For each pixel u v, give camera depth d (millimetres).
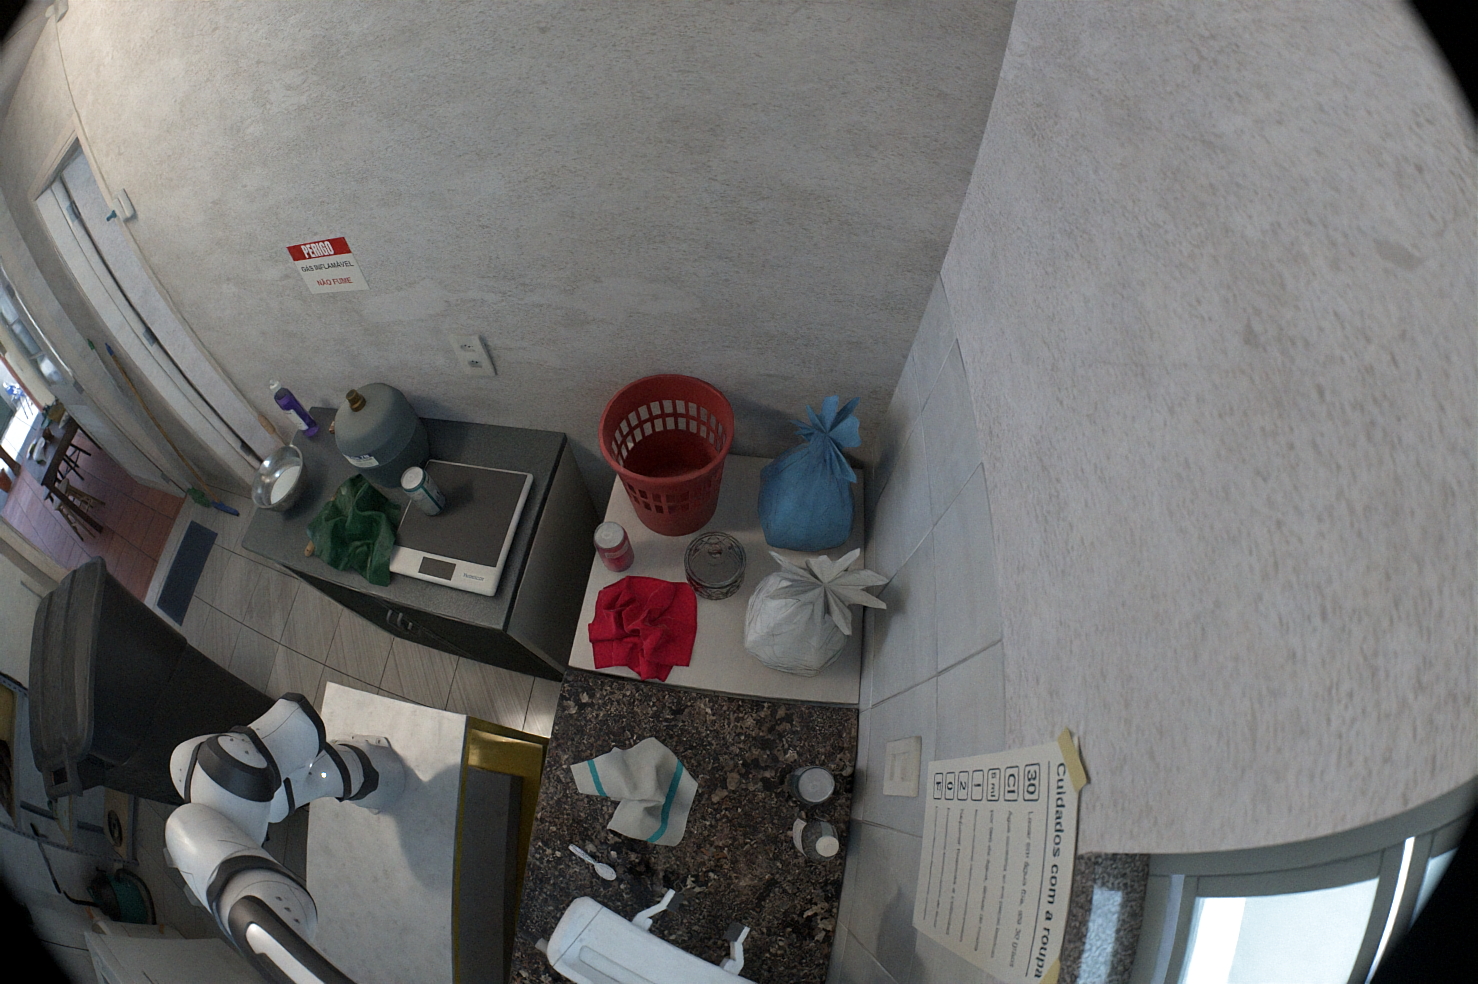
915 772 538
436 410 1236
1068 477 360
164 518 2010
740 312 867
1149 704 215
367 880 693
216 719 1043
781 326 880
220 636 1679
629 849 737
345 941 585
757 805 787
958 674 505
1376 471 83
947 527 618
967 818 387
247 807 305
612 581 1034
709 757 837
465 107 575
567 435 1252
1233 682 153
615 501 1136
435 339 1007
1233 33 109
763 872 716
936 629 600
